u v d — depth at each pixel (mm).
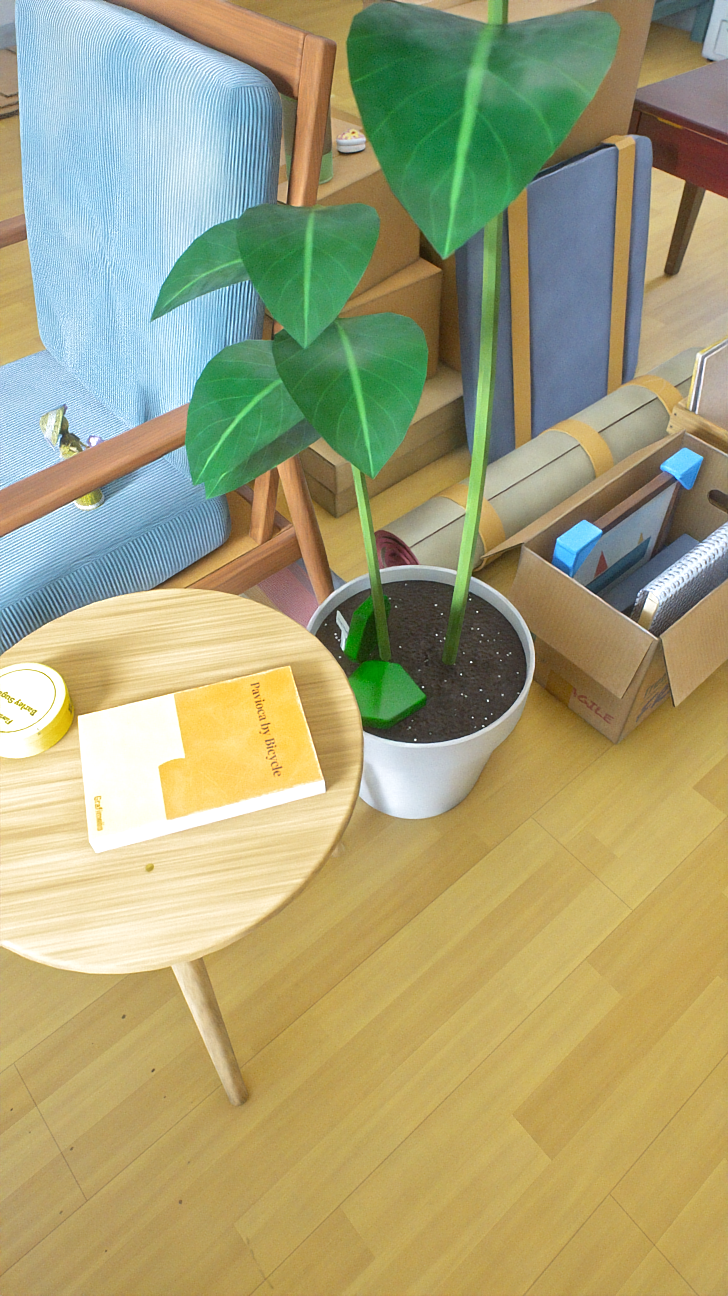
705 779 1301
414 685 1079
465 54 506
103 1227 956
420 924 1167
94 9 955
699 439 1401
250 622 863
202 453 698
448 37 515
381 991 1112
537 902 1184
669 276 2260
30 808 733
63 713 767
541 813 1270
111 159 997
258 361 715
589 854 1227
